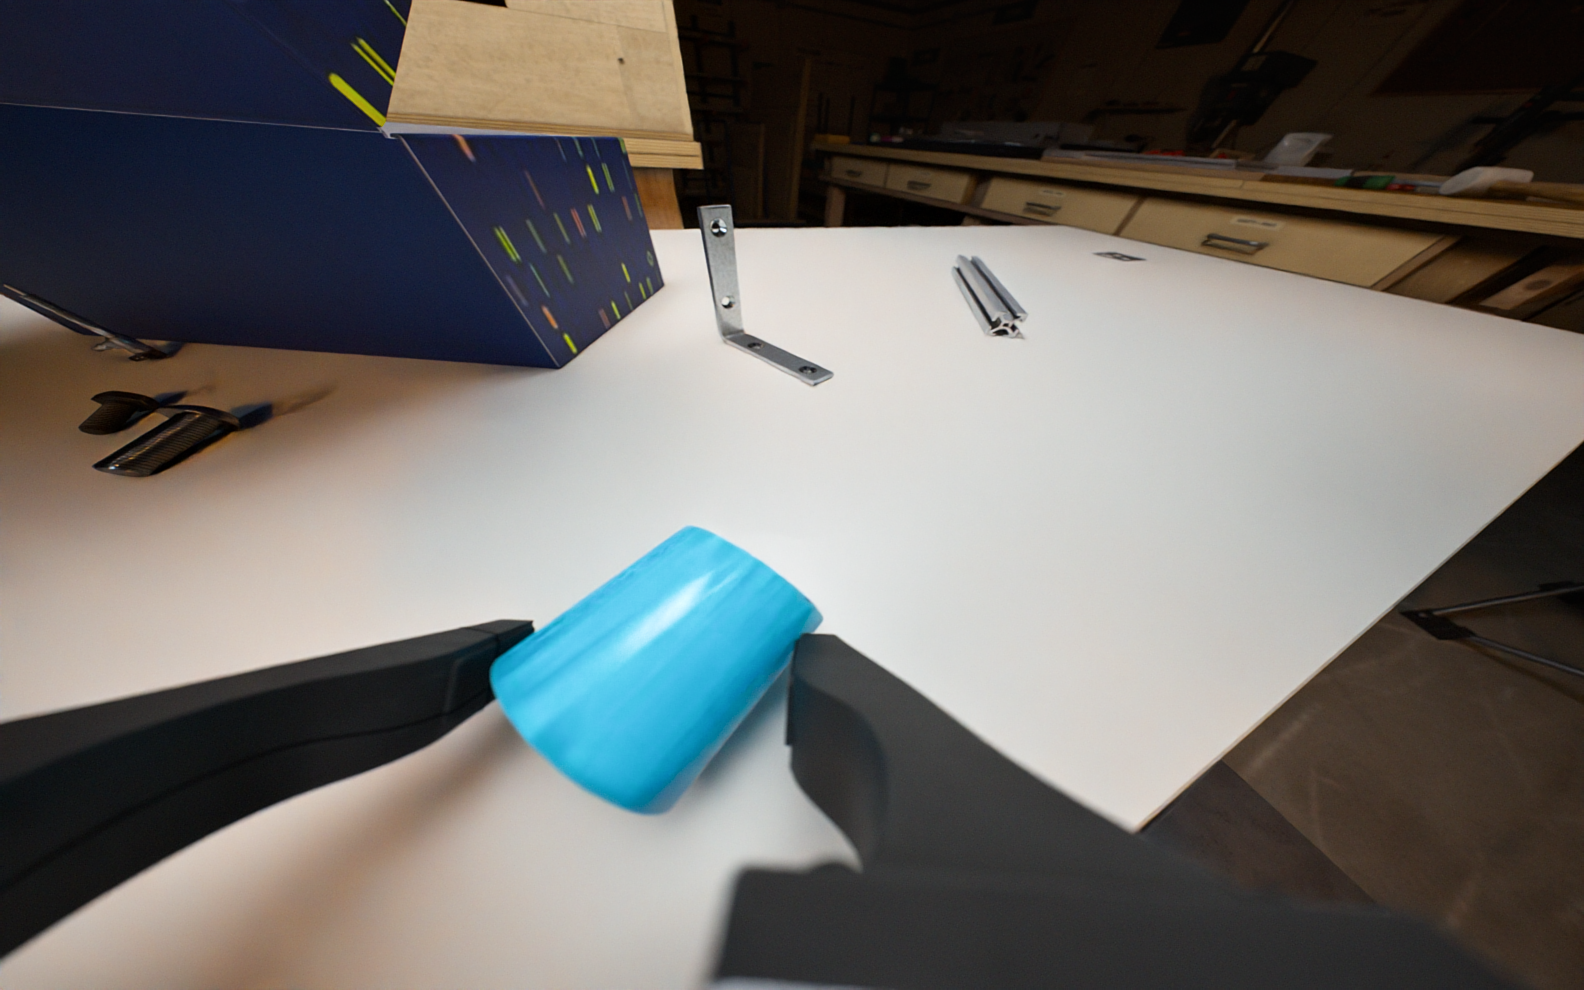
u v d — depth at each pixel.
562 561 0.129
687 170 4.991
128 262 0.181
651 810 0.061
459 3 0.407
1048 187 1.244
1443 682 0.773
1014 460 0.186
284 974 0.065
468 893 0.073
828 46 4.810
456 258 0.169
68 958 0.065
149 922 0.068
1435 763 0.664
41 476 0.143
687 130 0.564
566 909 0.072
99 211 0.160
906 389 0.234
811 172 4.136
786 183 3.337
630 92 0.509
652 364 0.239
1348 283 0.803
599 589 0.083
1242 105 2.594
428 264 0.173
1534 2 1.918
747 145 3.235
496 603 0.116
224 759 0.051
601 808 0.083
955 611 0.123
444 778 0.085
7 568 0.116
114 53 0.111
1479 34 2.053
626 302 0.291
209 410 0.157
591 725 0.059
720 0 4.172
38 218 0.164
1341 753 0.667
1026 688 0.107
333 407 0.186
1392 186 0.959
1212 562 0.145
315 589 0.116
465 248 0.165
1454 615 0.896
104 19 0.102
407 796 0.083
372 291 0.187
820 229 0.629
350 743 0.059
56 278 0.191
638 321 0.290
